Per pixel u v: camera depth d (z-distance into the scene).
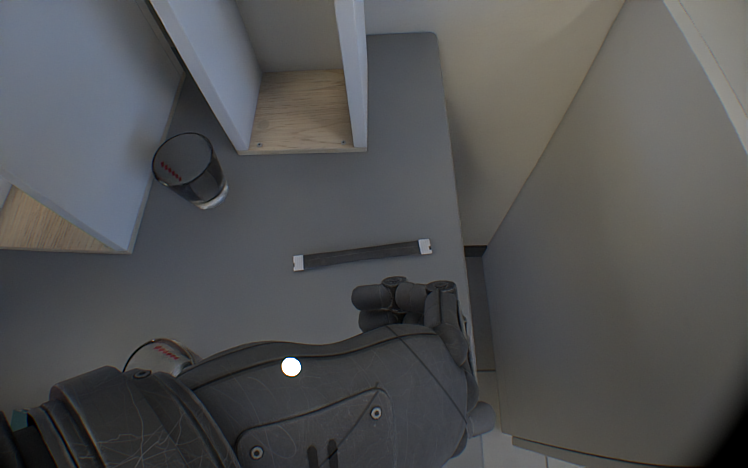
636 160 0.395
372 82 0.417
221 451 0.075
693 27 0.316
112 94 0.318
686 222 0.319
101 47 0.303
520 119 0.586
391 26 0.449
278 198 0.357
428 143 0.373
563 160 0.576
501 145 0.646
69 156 0.269
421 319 0.172
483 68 0.500
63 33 0.261
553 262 0.616
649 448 0.344
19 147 0.226
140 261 0.337
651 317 0.365
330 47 0.395
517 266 0.794
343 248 0.328
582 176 0.518
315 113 0.392
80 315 0.316
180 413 0.075
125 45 0.335
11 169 0.220
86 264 0.339
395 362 0.107
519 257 0.781
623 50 0.409
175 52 0.469
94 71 0.296
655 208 0.364
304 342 0.293
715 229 0.284
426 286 0.163
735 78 0.285
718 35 0.310
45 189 0.247
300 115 0.393
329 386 0.097
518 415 0.765
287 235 0.338
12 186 0.381
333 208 0.347
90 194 0.291
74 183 0.274
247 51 0.379
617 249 0.433
